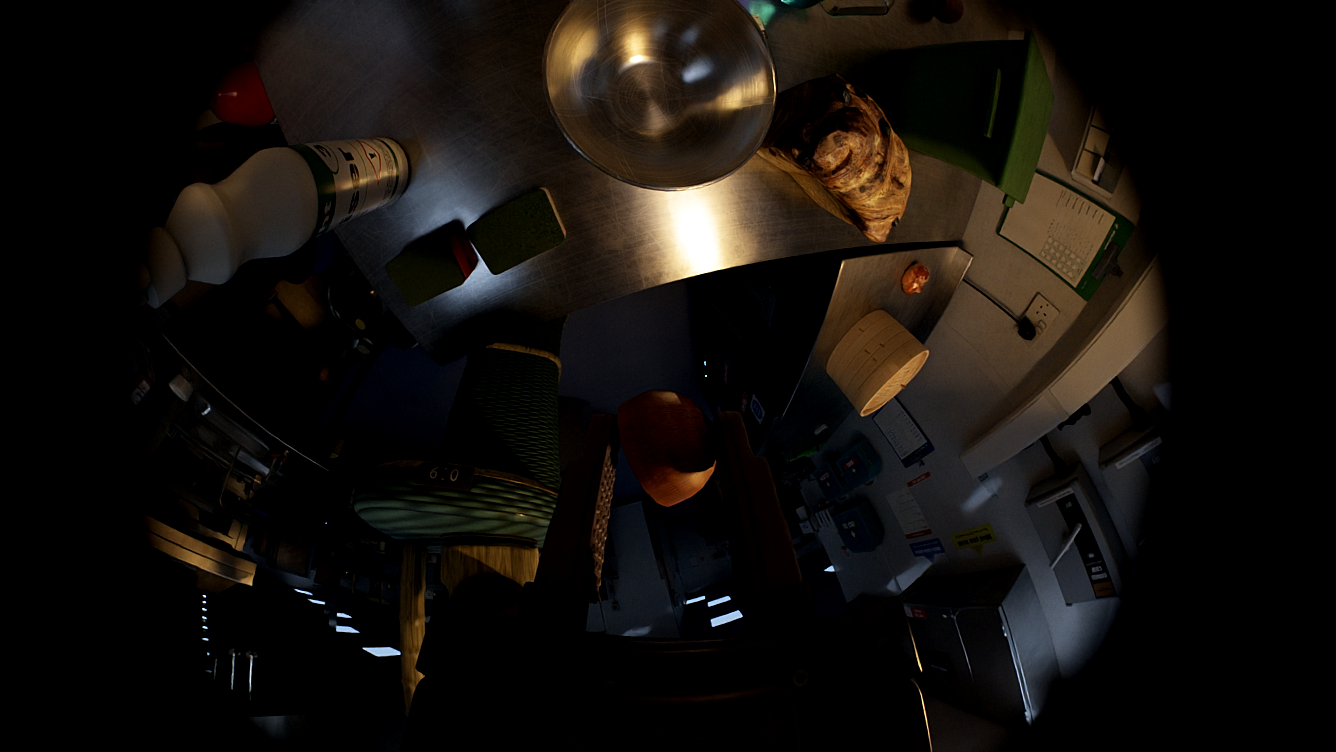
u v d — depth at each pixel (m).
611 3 0.063
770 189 0.255
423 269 0.198
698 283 1.343
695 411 0.104
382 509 0.147
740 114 0.156
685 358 1.796
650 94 0.158
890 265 0.374
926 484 0.669
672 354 1.734
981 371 0.397
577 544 0.059
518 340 0.638
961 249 0.350
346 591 1.035
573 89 0.127
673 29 0.096
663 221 0.269
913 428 0.742
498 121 0.143
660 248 0.295
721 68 0.127
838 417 1.120
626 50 0.115
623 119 0.174
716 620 3.063
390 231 0.172
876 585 0.938
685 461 0.090
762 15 0.084
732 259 0.327
